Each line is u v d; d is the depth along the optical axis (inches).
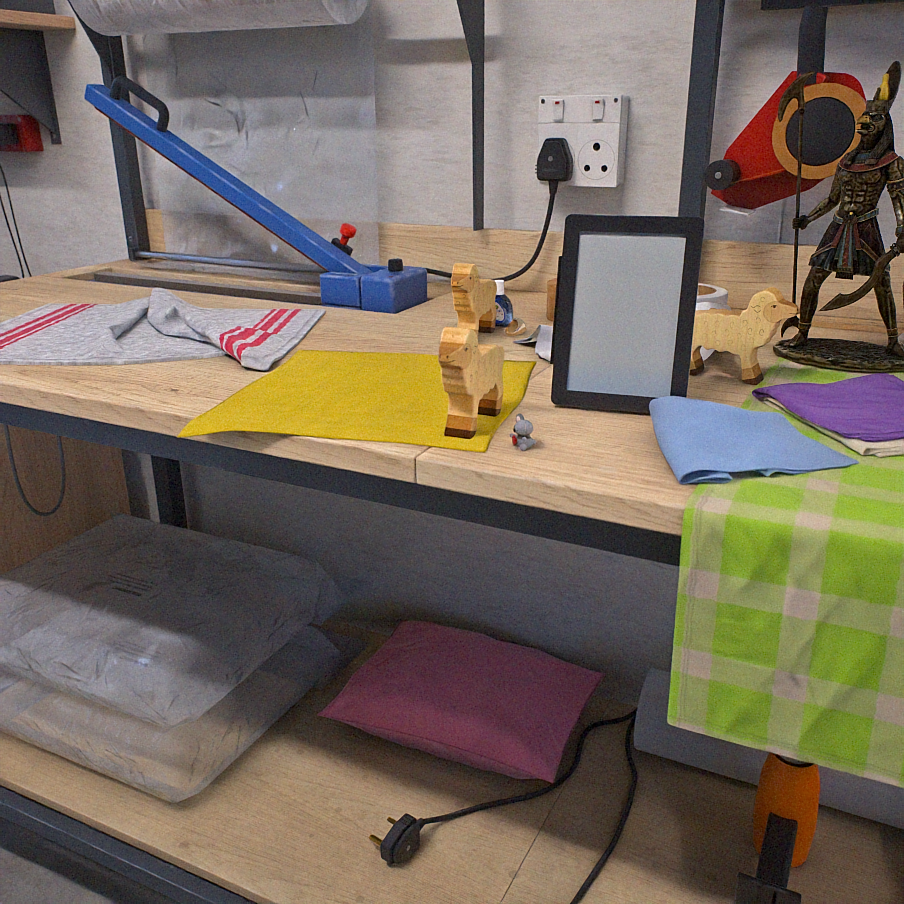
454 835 48.60
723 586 25.06
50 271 74.58
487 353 30.41
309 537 71.11
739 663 25.63
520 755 50.61
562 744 52.53
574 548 60.21
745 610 24.99
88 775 53.31
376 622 70.82
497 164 53.82
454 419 30.28
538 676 56.03
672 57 47.49
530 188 53.37
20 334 44.21
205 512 75.68
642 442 29.82
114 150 63.73
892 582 22.96
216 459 35.06
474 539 63.77
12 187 73.34
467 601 65.92
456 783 52.28
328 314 48.62
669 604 58.31
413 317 47.74
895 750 24.47
